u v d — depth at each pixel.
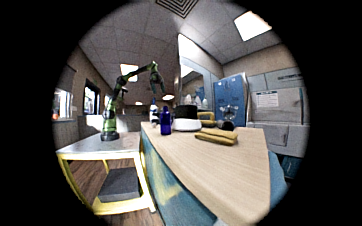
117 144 0.388
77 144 0.245
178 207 0.076
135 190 0.411
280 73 0.692
